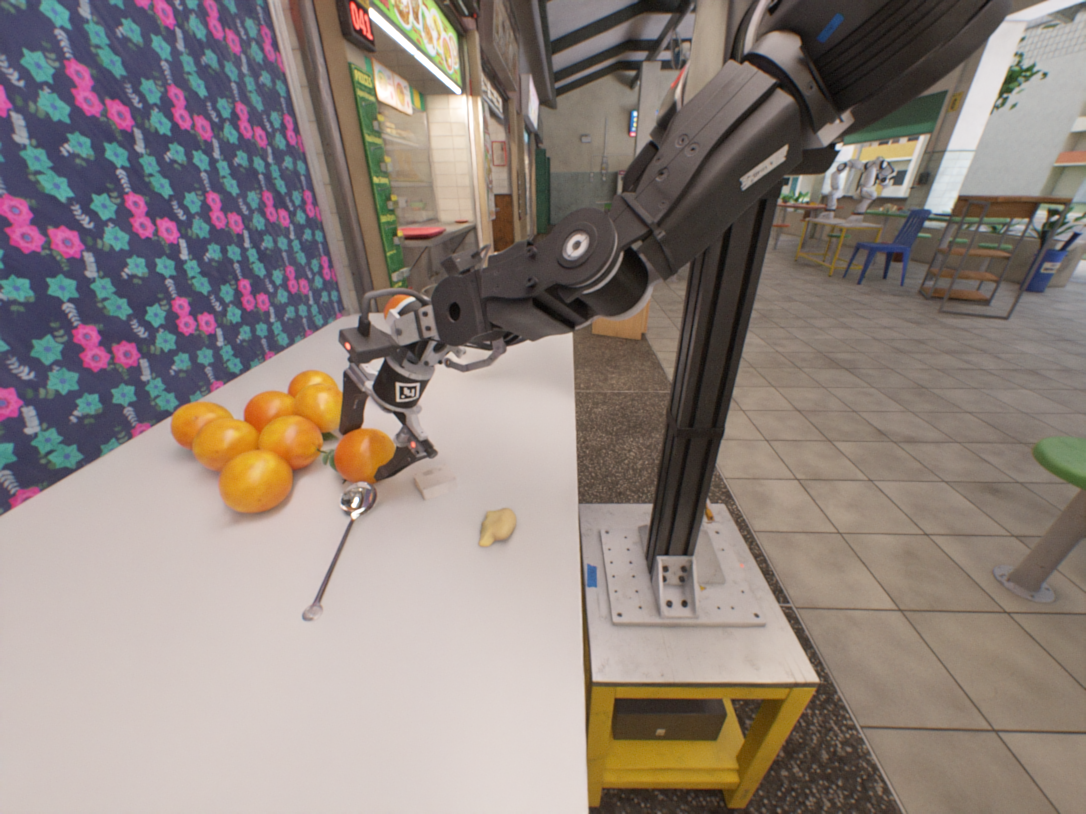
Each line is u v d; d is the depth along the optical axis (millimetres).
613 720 765
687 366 502
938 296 4194
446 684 324
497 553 441
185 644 355
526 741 290
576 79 10667
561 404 742
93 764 279
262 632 364
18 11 505
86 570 425
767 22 250
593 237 285
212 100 793
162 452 620
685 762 738
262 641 357
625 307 336
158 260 693
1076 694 955
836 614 1149
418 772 275
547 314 346
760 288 4795
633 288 322
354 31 1304
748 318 464
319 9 1293
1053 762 842
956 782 818
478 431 663
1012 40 5216
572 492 528
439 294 380
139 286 663
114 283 625
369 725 300
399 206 3565
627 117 11926
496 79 4690
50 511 506
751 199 288
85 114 581
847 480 1670
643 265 329
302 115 1038
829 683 989
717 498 1585
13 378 509
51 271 546
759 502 1562
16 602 392
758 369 2688
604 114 11914
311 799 263
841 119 243
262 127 926
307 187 1093
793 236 9627
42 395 539
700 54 384
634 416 2158
